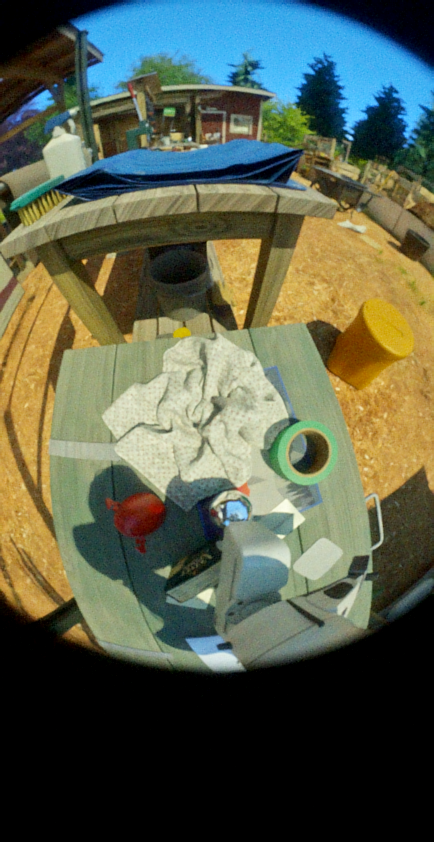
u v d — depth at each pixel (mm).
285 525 217
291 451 300
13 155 6850
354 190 2208
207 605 112
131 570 153
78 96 473
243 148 397
